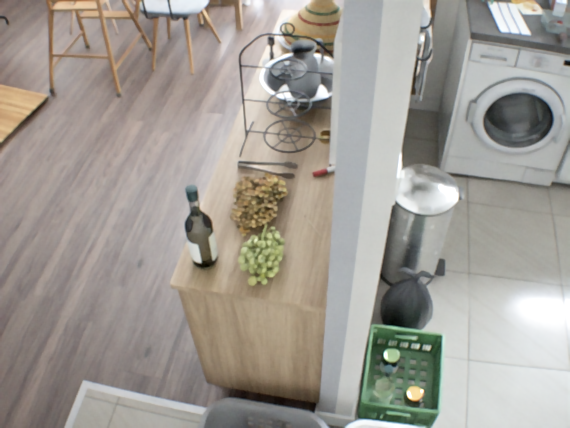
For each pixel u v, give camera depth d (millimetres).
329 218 1731
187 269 1612
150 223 2788
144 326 2395
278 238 1599
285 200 1784
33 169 3077
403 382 2190
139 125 3305
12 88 3580
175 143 3186
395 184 1205
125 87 3574
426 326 2373
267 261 1543
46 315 2430
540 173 2832
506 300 2445
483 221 2758
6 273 2588
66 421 2095
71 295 2504
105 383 2212
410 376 2206
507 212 2795
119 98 3495
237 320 1676
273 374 1913
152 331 2379
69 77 3687
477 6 2428
